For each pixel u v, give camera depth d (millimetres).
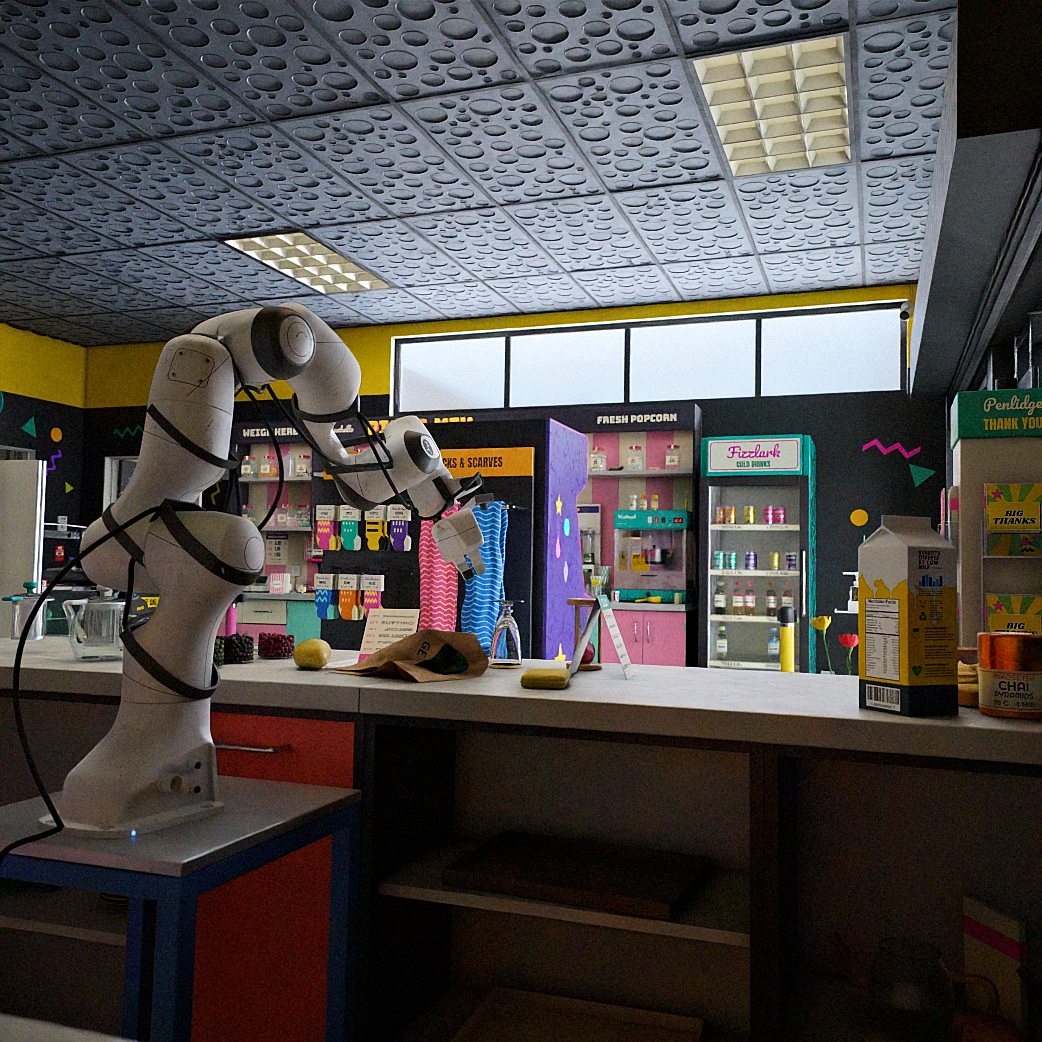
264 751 1525
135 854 1082
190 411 1300
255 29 3644
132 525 1281
